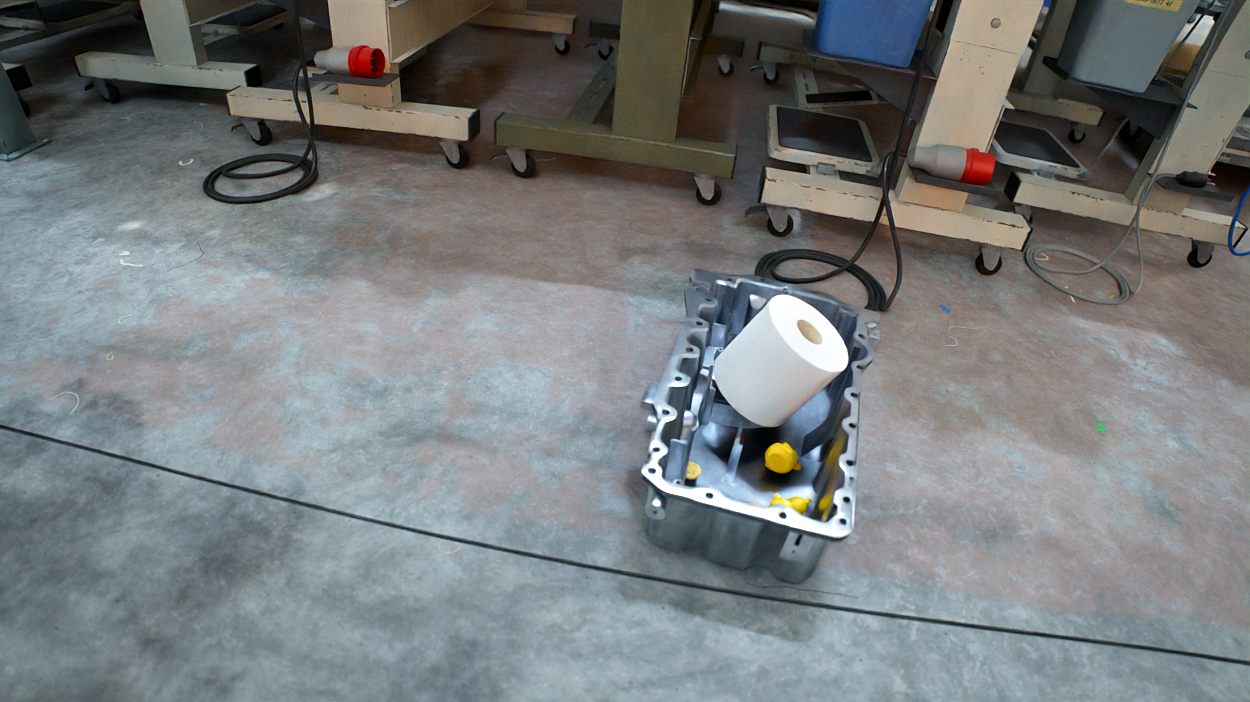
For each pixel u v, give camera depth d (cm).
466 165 140.9
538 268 114.3
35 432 76.0
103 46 197.5
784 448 81.0
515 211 129.0
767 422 83.2
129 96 164.5
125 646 57.8
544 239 121.8
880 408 94.6
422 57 202.0
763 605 69.0
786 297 83.4
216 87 150.8
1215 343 117.4
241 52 198.2
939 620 68.9
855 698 61.5
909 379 100.3
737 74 214.1
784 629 67.0
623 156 131.9
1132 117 125.8
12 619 58.2
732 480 80.6
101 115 153.6
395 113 133.1
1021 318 116.8
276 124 154.5
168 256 108.1
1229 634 68.8
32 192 121.6
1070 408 98.3
